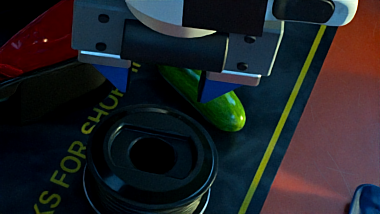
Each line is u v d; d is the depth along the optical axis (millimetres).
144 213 712
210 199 764
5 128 778
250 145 802
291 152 806
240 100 830
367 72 874
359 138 825
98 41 591
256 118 821
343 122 834
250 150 799
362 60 882
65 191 749
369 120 839
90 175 758
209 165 727
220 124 789
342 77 865
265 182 781
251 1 509
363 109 846
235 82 620
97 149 720
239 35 576
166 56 576
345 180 796
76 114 796
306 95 844
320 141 817
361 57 884
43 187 749
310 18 537
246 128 813
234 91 835
